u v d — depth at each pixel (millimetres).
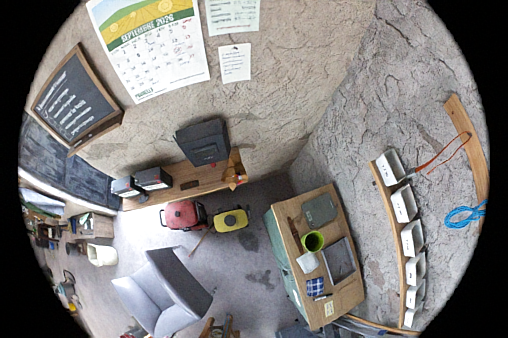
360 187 702
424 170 298
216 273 1386
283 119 840
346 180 827
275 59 469
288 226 808
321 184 1136
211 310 1167
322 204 845
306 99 717
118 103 371
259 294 1297
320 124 947
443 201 208
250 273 1407
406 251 289
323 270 694
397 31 202
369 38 342
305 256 727
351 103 614
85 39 108
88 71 190
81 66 159
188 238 1532
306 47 432
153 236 1493
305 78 579
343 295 600
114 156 605
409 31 151
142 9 155
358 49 430
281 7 275
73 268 851
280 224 813
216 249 1505
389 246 484
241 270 1418
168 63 344
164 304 807
